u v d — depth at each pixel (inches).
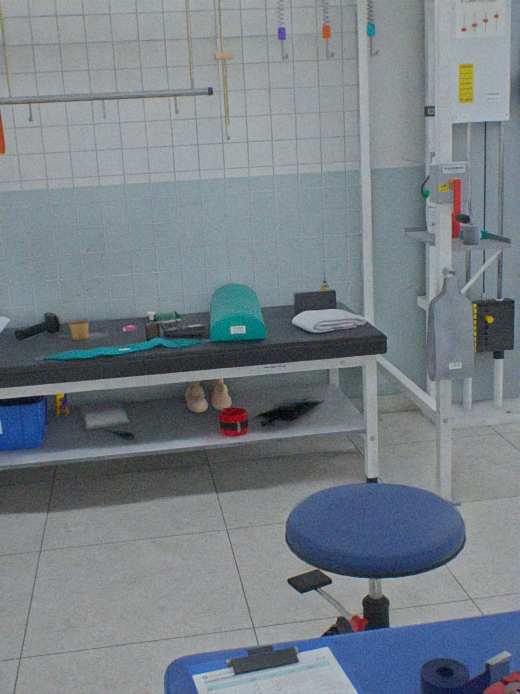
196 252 144.78
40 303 142.87
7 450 122.42
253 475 131.41
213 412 134.39
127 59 136.23
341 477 128.93
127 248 142.93
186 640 89.84
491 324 146.38
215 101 139.67
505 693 44.18
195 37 136.99
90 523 118.11
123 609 96.33
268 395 141.40
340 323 123.86
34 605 98.13
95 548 110.89
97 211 140.86
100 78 136.27
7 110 135.31
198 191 142.53
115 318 145.28
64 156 138.14
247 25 137.74
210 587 99.97
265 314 136.59
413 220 149.08
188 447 120.32
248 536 111.92
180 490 127.35
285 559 105.49
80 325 125.09
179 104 138.95
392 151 145.80
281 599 96.64
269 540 110.54
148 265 144.08
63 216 140.24
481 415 147.51
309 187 145.11
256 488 126.63
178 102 138.85
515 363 153.23
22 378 113.53
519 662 50.79
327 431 123.47
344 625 83.55
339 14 139.45
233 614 94.17
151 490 127.91
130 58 136.26
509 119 143.03
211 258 145.38
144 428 128.80
